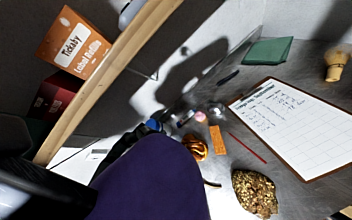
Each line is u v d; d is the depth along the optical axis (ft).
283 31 1.210
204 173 1.033
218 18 1.030
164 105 1.641
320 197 0.559
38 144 0.615
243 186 0.728
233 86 1.323
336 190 0.535
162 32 0.889
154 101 1.467
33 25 0.528
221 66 1.511
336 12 0.773
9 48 0.535
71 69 0.472
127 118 1.452
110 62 0.298
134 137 0.348
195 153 1.063
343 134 0.609
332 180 0.561
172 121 1.715
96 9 0.612
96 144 1.530
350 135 0.589
